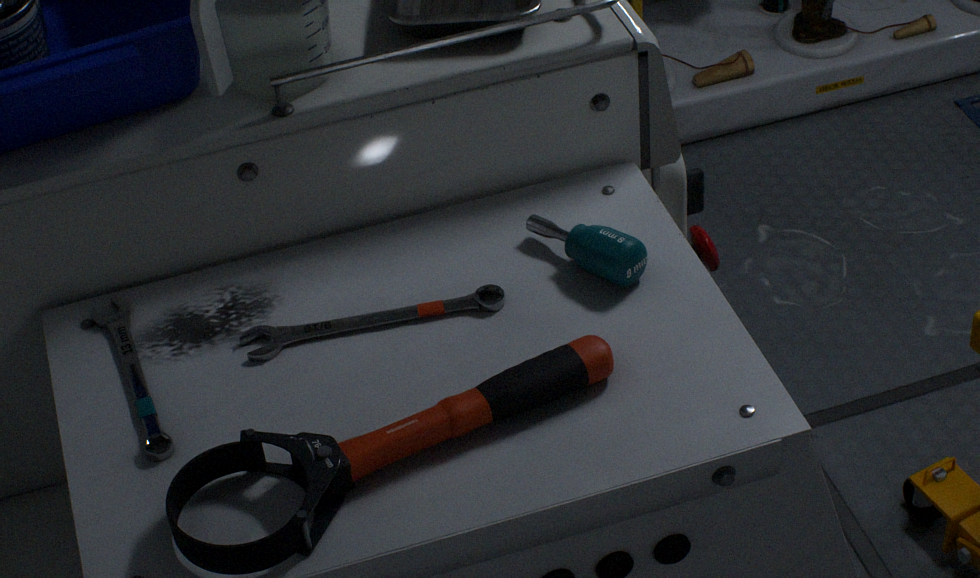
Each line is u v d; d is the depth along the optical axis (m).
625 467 1.028
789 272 2.686
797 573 1.132
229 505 1.032
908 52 2.989
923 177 2.847
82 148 1.166
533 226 1.195
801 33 2.987
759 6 3.125
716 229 2.787
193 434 1.084
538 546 1.030
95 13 1.305
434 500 1.021
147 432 1.080
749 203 2.833
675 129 1.278
